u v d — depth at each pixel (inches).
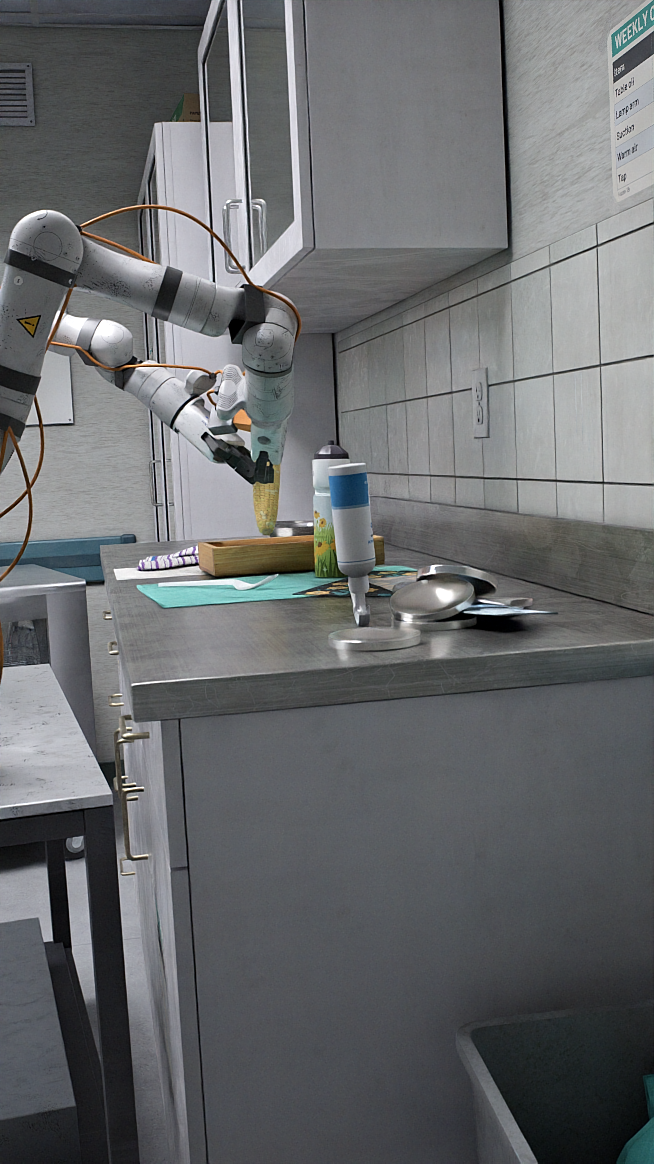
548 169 62.69
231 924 44.12
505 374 70.41
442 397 82.91
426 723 45.04
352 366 109.15
